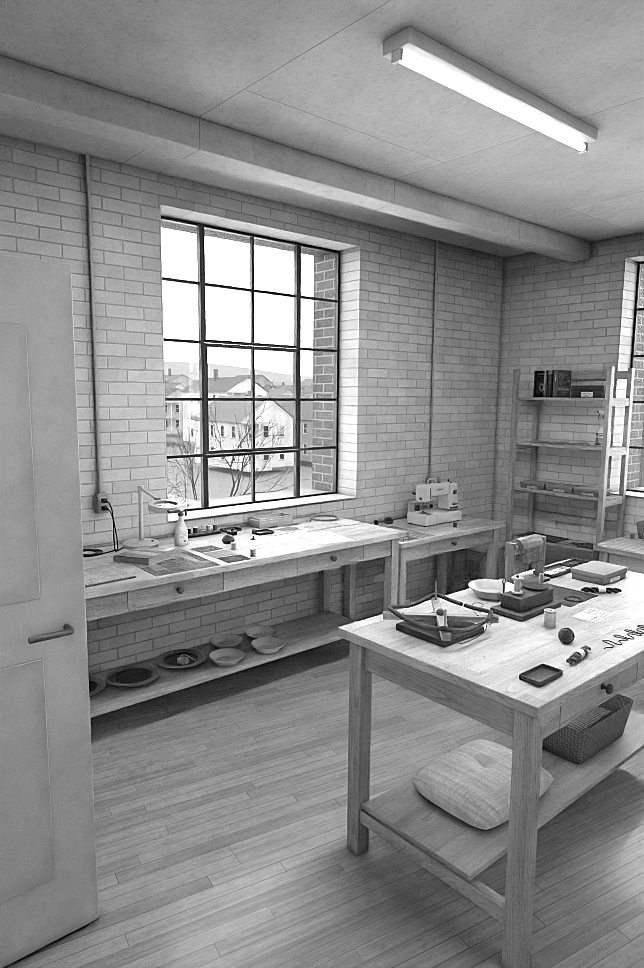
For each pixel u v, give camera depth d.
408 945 2.039
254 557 3.362
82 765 2.024
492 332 5.638
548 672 1.978
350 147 3.167
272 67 2.400
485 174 3.535
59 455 1.876
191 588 3.140
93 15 2.079
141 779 2.904
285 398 4.540
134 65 2.394
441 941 2.055
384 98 2.642
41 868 1.971
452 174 3.540
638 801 2.777
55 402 1.853
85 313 3.386
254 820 2.631
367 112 2.774
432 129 2.945
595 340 5.088
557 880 2.319
